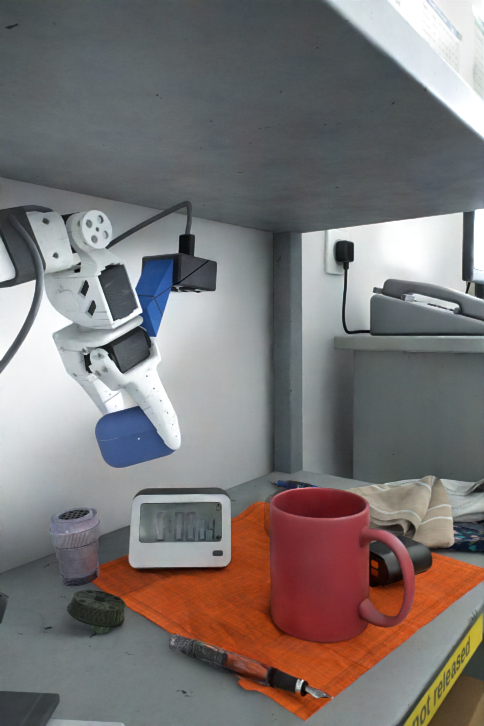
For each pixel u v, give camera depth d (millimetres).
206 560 536
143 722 342
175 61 304
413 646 419
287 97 354
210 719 344
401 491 673
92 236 351
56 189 601
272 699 362
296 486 778
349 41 284
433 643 423
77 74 318
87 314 371
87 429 643
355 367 998
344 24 268
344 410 1127
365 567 434
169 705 357
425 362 917
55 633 442
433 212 735
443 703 673
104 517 667
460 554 583
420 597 491
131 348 383
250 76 323
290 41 283
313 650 413
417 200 661
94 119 388
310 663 397
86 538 515
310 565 418
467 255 1046
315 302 1026
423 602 483
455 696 686
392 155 480
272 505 446
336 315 1088
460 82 391
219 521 551
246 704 357
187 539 545
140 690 372
